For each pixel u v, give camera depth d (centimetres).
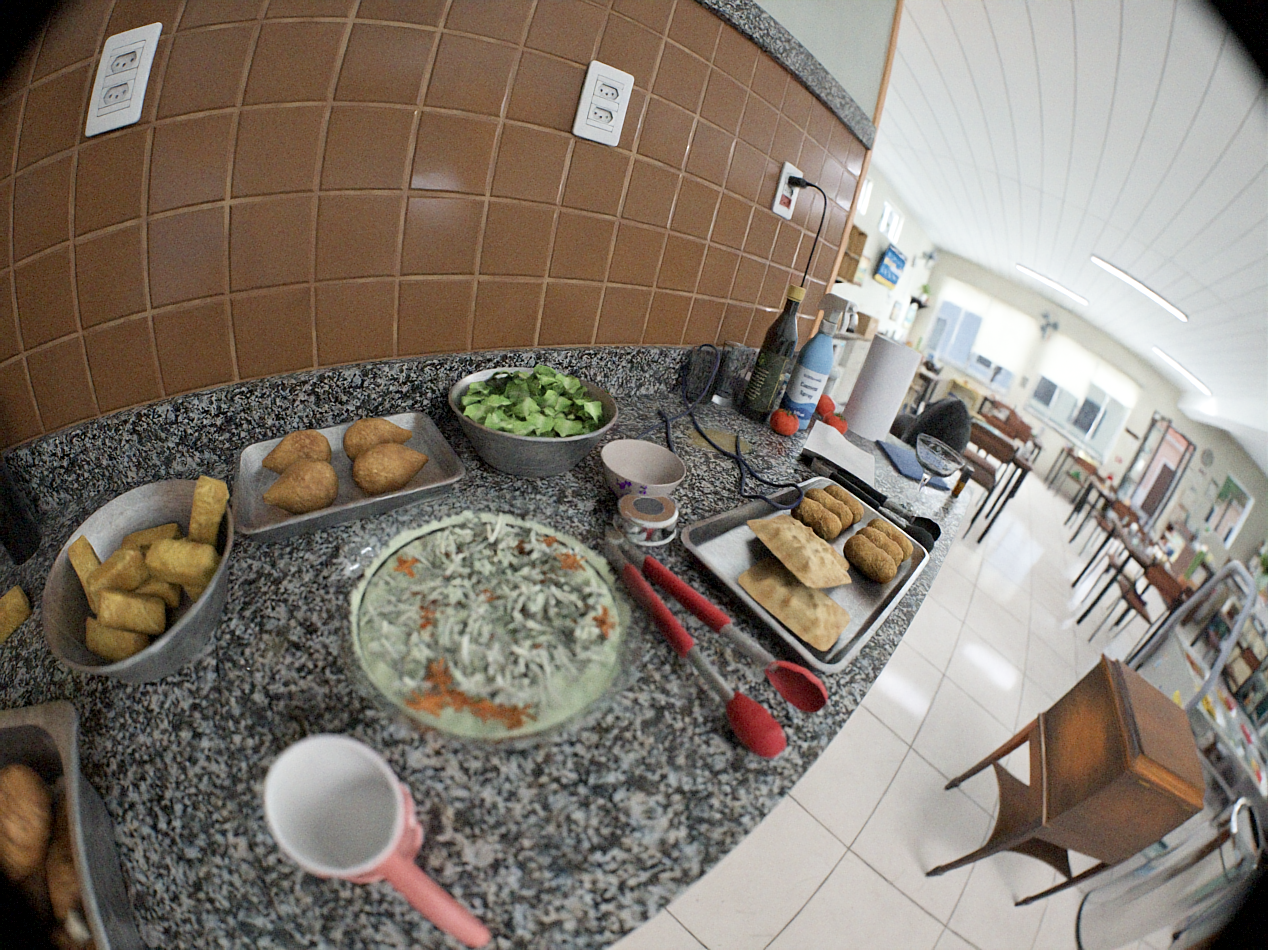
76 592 13.2
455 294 49.0
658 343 77.0
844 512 51.6
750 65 50.3
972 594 205.8
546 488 48.1
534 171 45.2
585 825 19.9
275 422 39.6
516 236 49.5
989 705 134.2
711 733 27.1
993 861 70.3
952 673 150.4
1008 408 481.2
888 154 288.9
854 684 32.6
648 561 38.5
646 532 40.0
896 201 407.8
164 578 19.0
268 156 24.6
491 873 16.0
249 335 33.9
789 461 69.0
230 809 12.2
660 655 32.5
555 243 53.5
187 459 32.6
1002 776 80.1
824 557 39.1
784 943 59.8
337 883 12.1
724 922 66.1
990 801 92.6
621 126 46.8
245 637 22.3
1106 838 32.2
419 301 46.4
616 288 64.3
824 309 73.2
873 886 72.5
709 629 35.8
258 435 38.6
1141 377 339.9
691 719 27.9
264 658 21.8
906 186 355.2
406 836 13.2
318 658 23.8
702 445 66.2
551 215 50.6
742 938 61.9
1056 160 128.9
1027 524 327.0
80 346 17.2
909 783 103.8
